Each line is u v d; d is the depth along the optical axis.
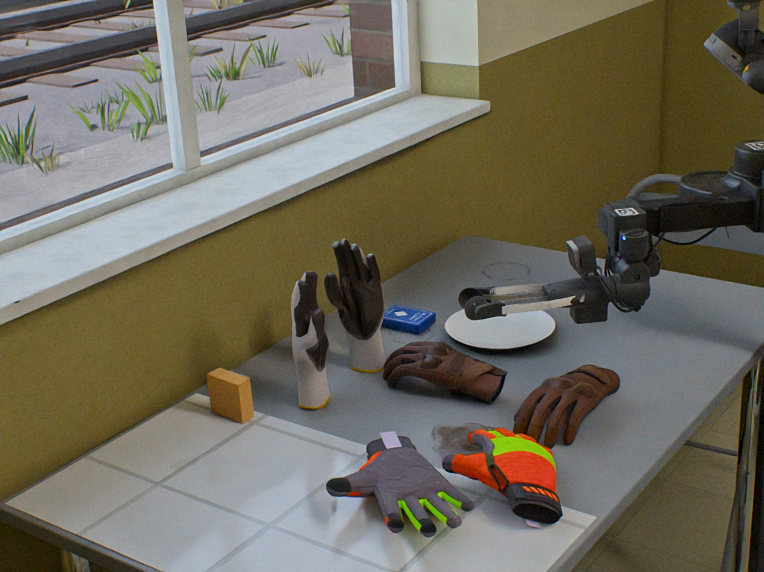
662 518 2.899
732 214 1.934
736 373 1.978
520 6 2.741
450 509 1.569
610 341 2.115
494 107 2.724
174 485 1.726
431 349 1.960
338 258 1.993
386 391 1.977
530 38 2.807
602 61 3.151
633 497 1.674
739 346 2.070
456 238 2.687
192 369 2.034
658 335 2.129
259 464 1.770
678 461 3.142
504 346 2.096
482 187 2.743
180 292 1.976
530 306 1.828
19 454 1.754
